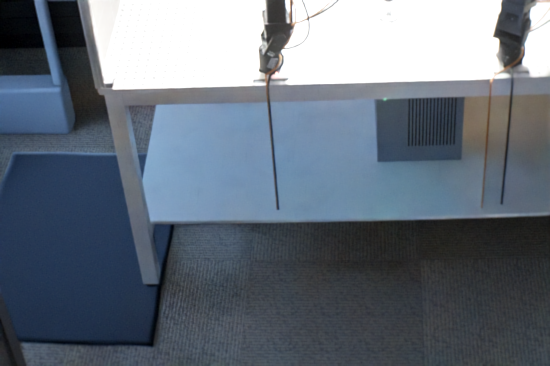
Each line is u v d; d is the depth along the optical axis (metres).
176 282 3.248
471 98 3.410
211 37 2.909
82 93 4.013
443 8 2.908
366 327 3.040
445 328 3.005
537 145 3.209
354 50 2.803
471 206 3.044
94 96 3.992
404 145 3.181
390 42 2.814
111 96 2.809
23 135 3.857
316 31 2.884
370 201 3.104
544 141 3.219
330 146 3.305
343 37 2.851
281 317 3.103
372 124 3.363
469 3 2.914
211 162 3.303
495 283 3.111
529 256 3.176
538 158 3.165
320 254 3.279
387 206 3.081
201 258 3.315
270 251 3.310
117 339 3.089
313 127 3.381
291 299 3.152
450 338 2.975
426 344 2.969
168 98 2.797
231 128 3.416
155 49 2.892
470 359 2.910
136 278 3.268
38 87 3.736
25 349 3.097
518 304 3.039
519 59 2.651
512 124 3.294
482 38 2.788
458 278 3.143
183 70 2.809
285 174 3.229
